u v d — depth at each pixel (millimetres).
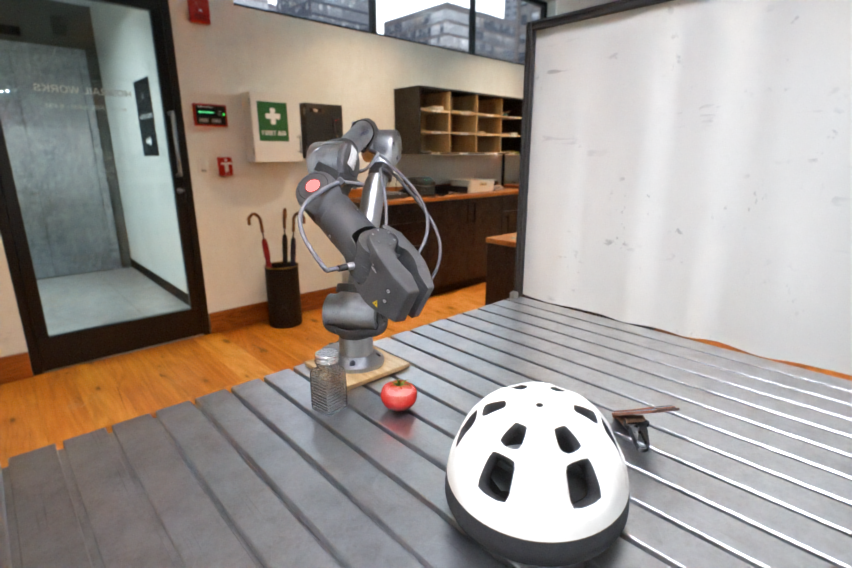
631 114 1101
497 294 3027
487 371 922
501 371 921
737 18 926
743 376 900
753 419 753
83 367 2888
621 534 530
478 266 4606
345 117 3853
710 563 487
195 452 670
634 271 1154
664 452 670
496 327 1158
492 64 4898
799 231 911
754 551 502
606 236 1203
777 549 505
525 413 514
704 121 994
